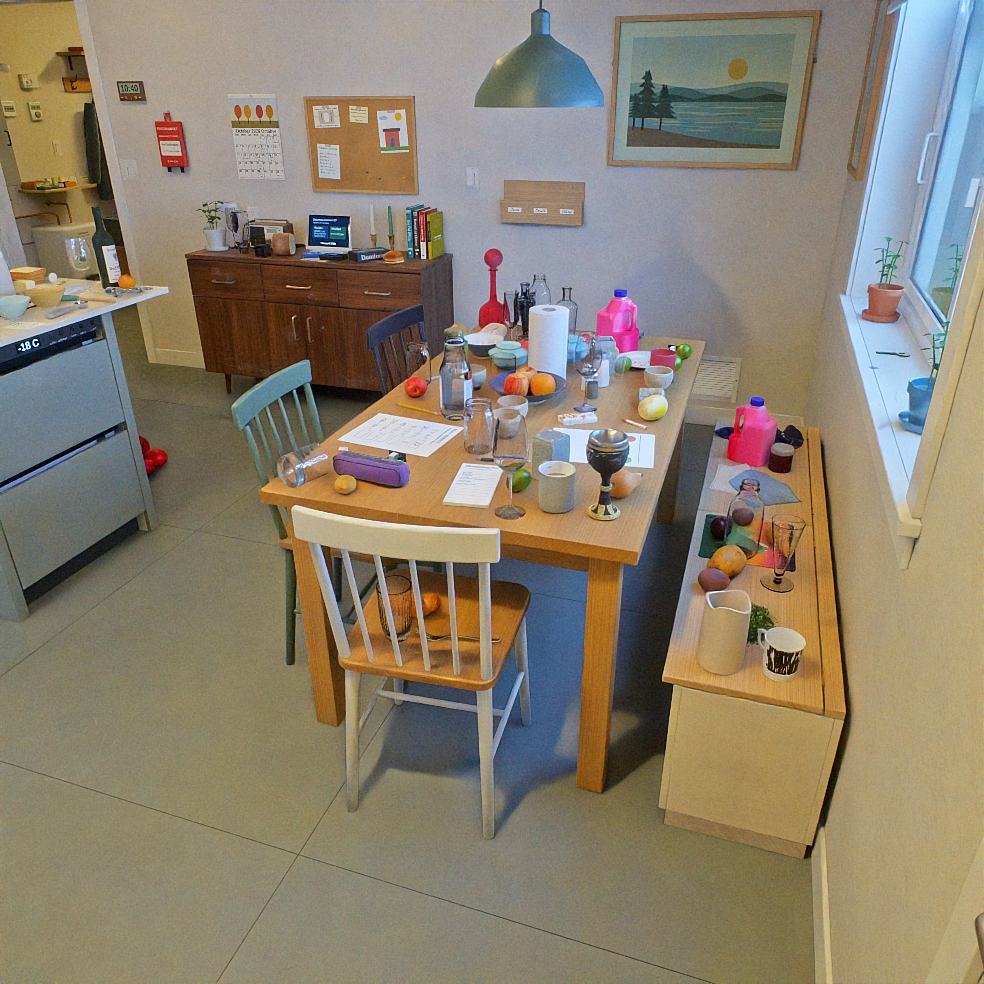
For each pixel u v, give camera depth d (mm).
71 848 1840
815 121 3431
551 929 1656
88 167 6260
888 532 1544
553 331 2425
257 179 4398
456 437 2131
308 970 1581
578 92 1902
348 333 4130
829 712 1612
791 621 1876
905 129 2470
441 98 3893
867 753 1447
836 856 1590
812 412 3521
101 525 2913
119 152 4606
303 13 3930
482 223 4097
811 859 1804
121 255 6537
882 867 1228
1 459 2475
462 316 4358
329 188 4271
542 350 2455
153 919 1680
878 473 1660
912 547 1326
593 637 1773
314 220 4226
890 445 1575
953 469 1155
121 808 1943
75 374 2704
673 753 1791
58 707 2266
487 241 4130
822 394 3196
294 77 4084
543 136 3817
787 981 1556
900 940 1079
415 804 1950
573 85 1900
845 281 2947
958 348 1173
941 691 1059
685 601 1952
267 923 1671
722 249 3777
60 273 5974
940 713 1049
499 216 4053
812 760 1676
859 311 2540
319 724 2200
